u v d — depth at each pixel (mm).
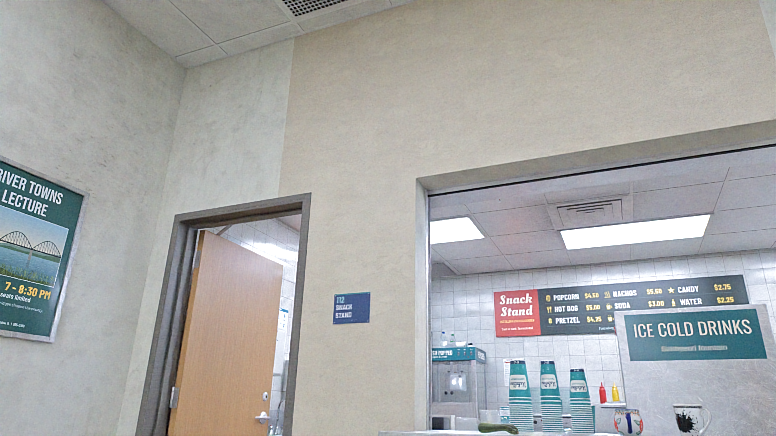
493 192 2838
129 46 3310
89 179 2936
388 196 2714
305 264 2773
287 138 3136
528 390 2481
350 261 2672
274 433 4068
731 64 2250
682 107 2271
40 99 2731
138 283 3152
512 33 2751
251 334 3670
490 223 4559
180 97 3667
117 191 3095
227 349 3429
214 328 3343
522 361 2532
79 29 2995
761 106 2145
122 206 3115
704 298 5088
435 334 6055
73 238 2791
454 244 5118
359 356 2476
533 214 4342
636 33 2473
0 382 2392
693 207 4131
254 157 3191
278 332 4160
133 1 3158
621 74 2433
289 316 4553
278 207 3010
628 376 2261
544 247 5144
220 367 3350
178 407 3000
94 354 2833
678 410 1783
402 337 2423
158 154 3419
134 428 2858
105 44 3145
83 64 2991
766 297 4909
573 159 2466
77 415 2705
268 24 3317
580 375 2404
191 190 3313
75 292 2777
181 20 3300
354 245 2695
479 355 5356
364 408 2380
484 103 2674
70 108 2882
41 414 2541
